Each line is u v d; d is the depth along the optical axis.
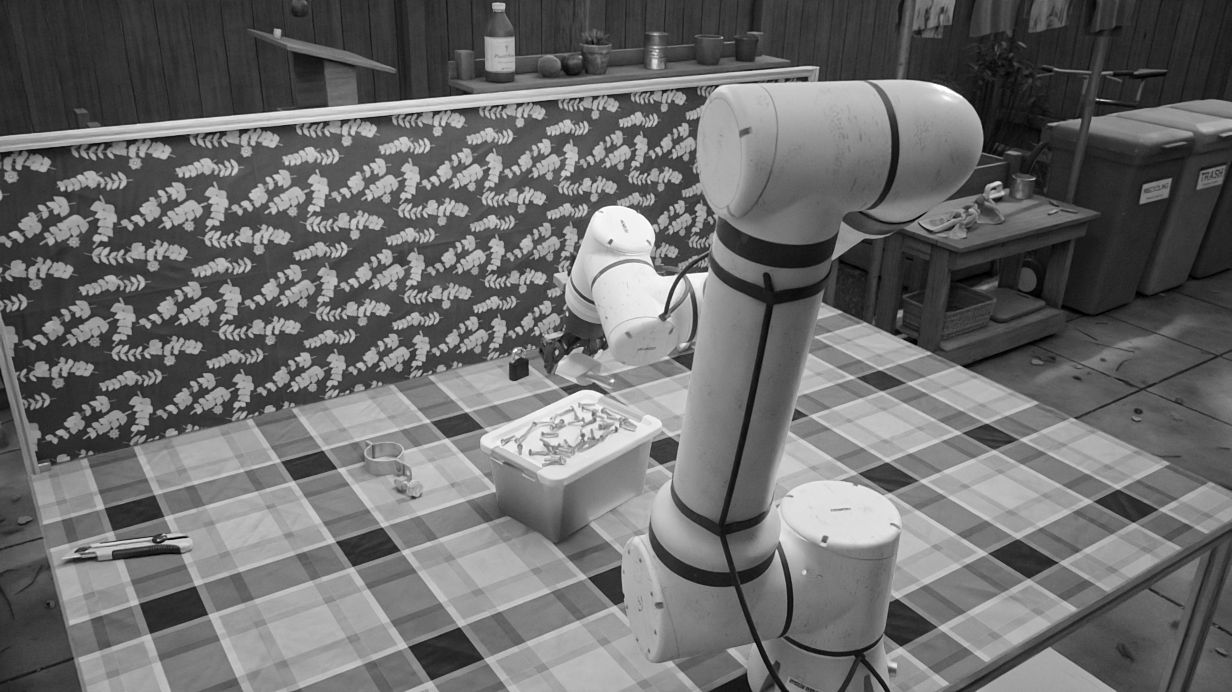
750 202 0.881
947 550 1.729
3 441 3.513
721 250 0.967
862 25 7.134
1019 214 4.331
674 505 1.178
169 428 1.987
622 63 3.367
